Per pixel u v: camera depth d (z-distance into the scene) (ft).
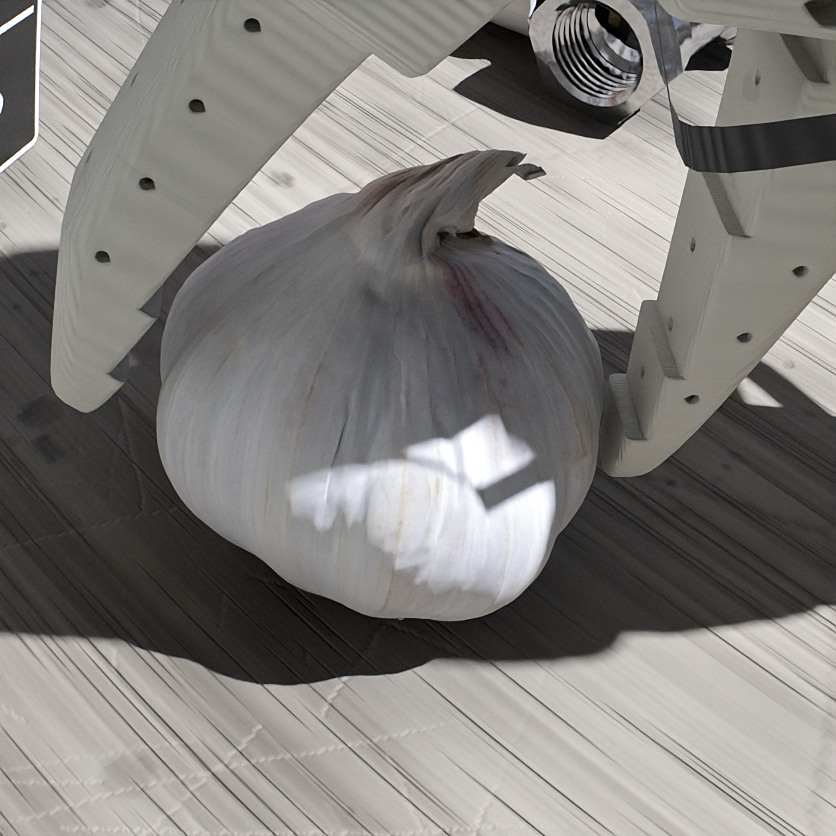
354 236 0.483
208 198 0.424
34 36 0.672
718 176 0.516
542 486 0.495
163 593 0.509
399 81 0.865
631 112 0.873
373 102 0.837
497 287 0.497
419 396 0.464
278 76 0.402
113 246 0.426
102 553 0.514
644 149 0.874
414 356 0.468
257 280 0.477
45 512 0.520
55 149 0.713
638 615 0.573
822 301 0.791
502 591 0.498
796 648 0.582
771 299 0.510
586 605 0.570
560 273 0.748
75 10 0.837
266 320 0.471
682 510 0.630
